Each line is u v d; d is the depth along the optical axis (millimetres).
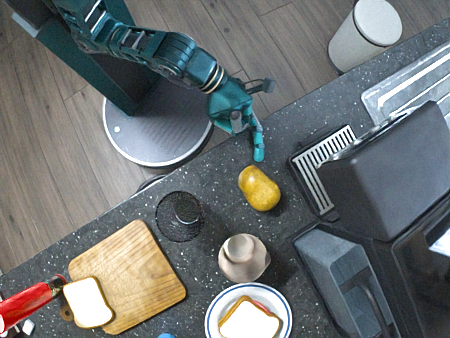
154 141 1344
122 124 1346
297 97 1629
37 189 1558
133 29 580
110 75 959
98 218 666
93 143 1585
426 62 713
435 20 1703
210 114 572
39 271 652
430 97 712
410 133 354
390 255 350
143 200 672
